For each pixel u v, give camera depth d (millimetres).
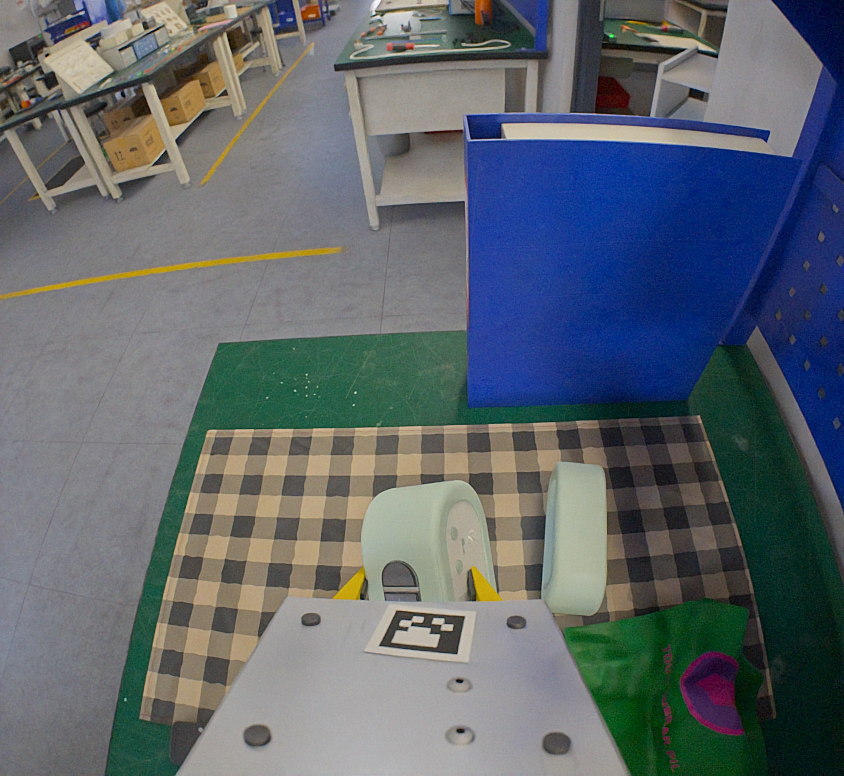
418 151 2358
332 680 105
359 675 108
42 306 2190
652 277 386
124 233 2532
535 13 1464
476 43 1598
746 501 437
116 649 1115
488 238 367
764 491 440
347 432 545
